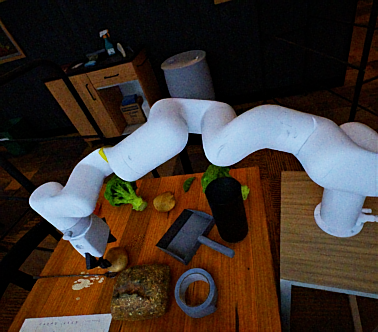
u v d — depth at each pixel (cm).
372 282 54.6
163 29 238.4
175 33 239.7
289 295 67.1
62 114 320.3
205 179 81.0
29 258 185.4
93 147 294.0
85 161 56.1
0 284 87.8
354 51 316.4
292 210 73.6
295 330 112.4
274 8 218.2
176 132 41.9
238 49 244.9
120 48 215.0
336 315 112.9
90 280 75.6
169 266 72.6
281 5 216.2
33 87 296.0
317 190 76.9
